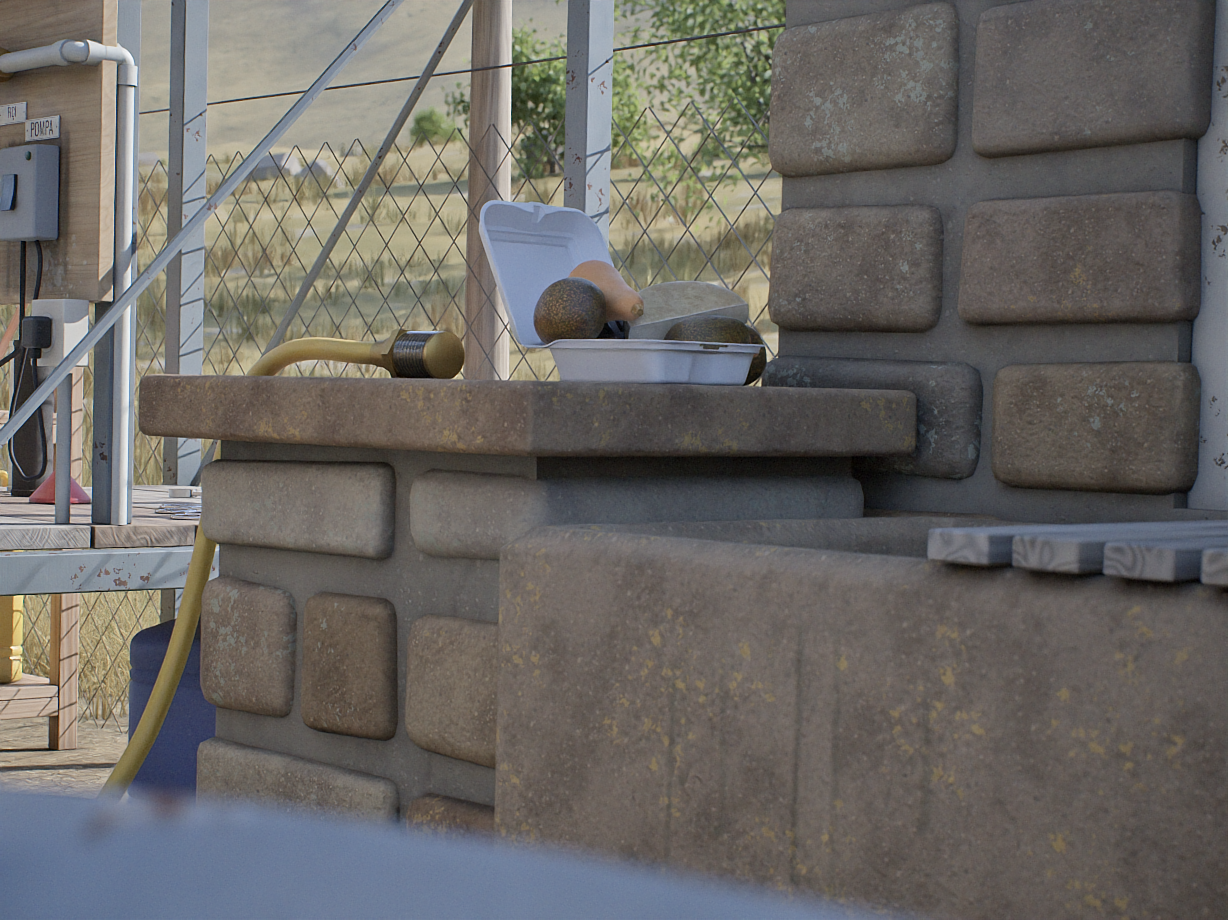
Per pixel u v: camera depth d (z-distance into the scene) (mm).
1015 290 2520
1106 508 2464
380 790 2519
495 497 2369
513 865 364
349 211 4014
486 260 3852
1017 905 1740
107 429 3106
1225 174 2382
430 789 2477
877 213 2677
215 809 401
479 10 3851
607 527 2227
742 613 1950
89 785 4151
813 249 2740
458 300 24339
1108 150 2463
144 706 3606
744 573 1949
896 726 1827
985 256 2552
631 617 2049
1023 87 2518
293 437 2540
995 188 2572
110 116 3084
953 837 1785
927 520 2506
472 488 2399
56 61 3078
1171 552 1645
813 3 2771
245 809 399
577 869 358
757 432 2446
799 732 1902
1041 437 2498
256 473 2681
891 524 2471
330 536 2570
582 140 3535
